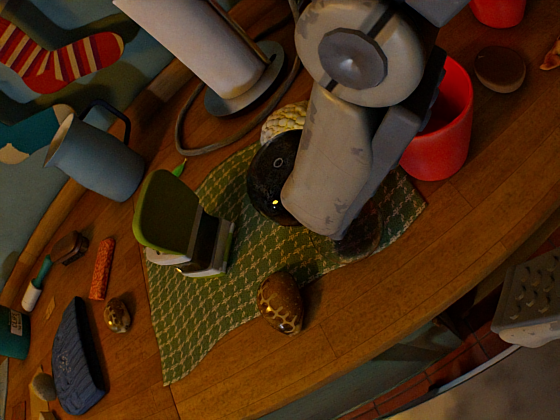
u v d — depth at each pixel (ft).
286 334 1.119
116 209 2.185
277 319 1.105
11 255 2.775
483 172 1.001
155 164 2.115
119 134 2.429
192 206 1.237
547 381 0.840
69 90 2.069
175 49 1.520
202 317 1.393
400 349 1.536
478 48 1.173
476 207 0.975
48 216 2.623
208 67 1.619
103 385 1.551
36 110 2.028
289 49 1.849
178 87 2.367
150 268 1.710
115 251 1.987
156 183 1.094
